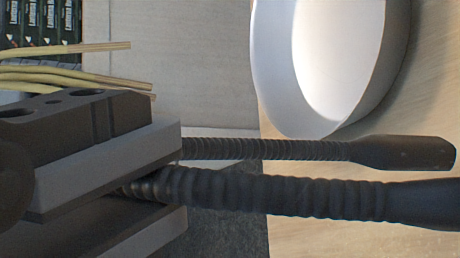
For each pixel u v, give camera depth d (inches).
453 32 15.35
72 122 4.00
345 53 18.83
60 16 76.30
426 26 16.16
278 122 19.57
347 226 18.27
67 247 4.00
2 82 65.65
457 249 14.69
